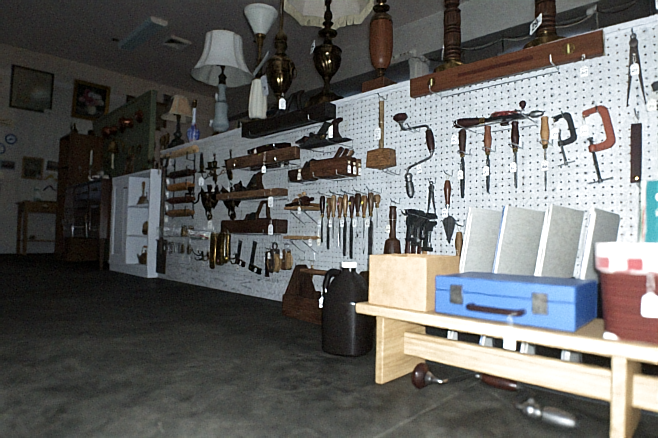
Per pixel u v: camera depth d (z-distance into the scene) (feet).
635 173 4.030
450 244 5.557
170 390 3.275
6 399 2.953
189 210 10.299
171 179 11.210
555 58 4.553
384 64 6.732
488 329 2.873
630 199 4.185
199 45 21.326
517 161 4.997
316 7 8.435
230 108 28.567
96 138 17.537
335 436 2.582
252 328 5.545
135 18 18.565
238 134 9.097
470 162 5.791
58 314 6.083
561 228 3.799
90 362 3.902
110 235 13.415
